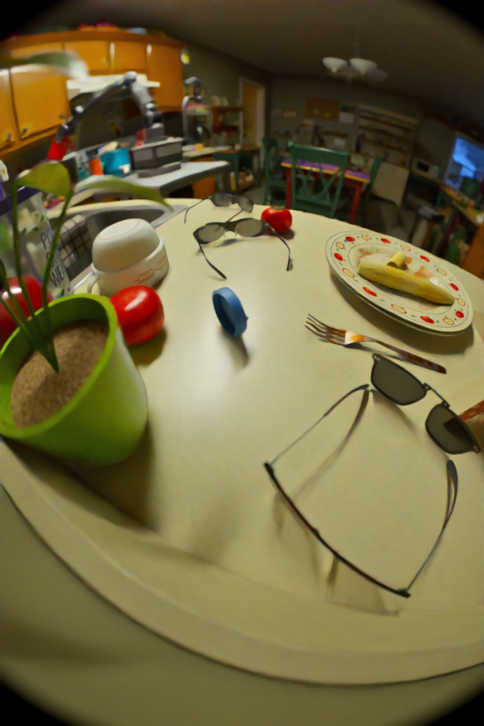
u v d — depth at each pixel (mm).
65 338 156
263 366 243
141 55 720
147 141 797
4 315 131
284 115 3350
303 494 170
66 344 152
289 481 177
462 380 227
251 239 408
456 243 1855
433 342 264
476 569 99
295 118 3331
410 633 52
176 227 455
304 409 214
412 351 254
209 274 339
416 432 195
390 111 2310
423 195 3454
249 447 194
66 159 889
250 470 183
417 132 2502
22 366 140
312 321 266
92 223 624
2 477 76
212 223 373
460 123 1813
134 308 227
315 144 3680
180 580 81
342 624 71
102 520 104
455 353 253
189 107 1554
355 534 147
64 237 548
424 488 162
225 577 115
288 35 960
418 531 139
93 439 125
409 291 295
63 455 119
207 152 1725
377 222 2859
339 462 184
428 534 136
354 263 332
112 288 299
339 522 154
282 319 282
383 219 2986
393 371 195
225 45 1265
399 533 142
